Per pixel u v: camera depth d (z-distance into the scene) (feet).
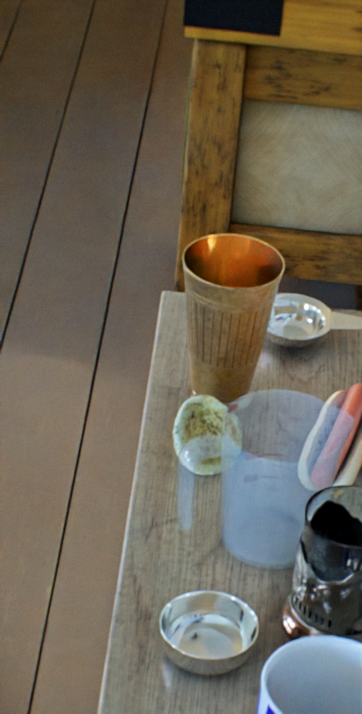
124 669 4.216
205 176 9.307
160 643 4.296
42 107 12.736
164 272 11.181
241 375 4.980
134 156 12.307
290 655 3.932
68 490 9.421
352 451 4.828
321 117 9.248
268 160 9.405
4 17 13.830
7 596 8.742
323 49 8.839
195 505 4.715
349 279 9.718
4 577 8.846
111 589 8.852
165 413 5.019
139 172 12.138
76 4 14.140
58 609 8.704
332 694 4.039
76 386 10.152
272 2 8.695
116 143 12.427
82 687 8.309
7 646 8.472
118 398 10.100
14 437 9.731
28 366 10.259
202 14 8.744
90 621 8.659
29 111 12.671
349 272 9.692
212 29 8.790
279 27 8.769
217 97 9.041
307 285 11.224
